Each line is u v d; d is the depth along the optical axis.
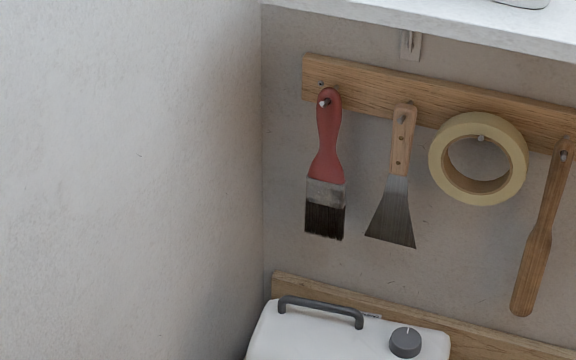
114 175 0.688
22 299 0.593
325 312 0.898
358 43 0.902
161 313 0.856
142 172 0.737
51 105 0.573
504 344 1.066
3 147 0.530
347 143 0.991
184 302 0.912
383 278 1.105
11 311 0.582
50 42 0.552
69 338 0.676
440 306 1.098
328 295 1.133
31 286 0.601
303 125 0.999
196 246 0.908
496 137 0.844
